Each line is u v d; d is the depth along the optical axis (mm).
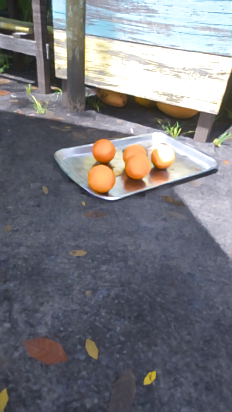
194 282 556
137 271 566
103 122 1254
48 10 4341
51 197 751
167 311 498
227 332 477
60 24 1202
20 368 405
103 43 1147
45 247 599
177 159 1005
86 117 1273
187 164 979
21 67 1895
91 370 410
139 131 1202
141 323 475
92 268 562
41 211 698
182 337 462
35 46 1406
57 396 381
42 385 390
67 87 1277
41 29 1351
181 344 452
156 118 1359
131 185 834
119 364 419
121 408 375
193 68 1027
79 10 1107
